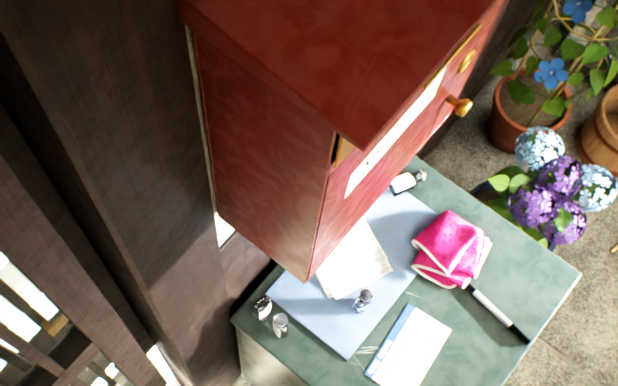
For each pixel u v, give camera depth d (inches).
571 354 73.67
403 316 47.45
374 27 18.94
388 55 18.77
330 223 27.65
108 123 19.95
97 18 16.55
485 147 81.89
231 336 55.04
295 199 25.00
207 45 20.47
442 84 28.15
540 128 62.91
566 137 82.42
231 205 30.64
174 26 19.51
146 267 29.86
